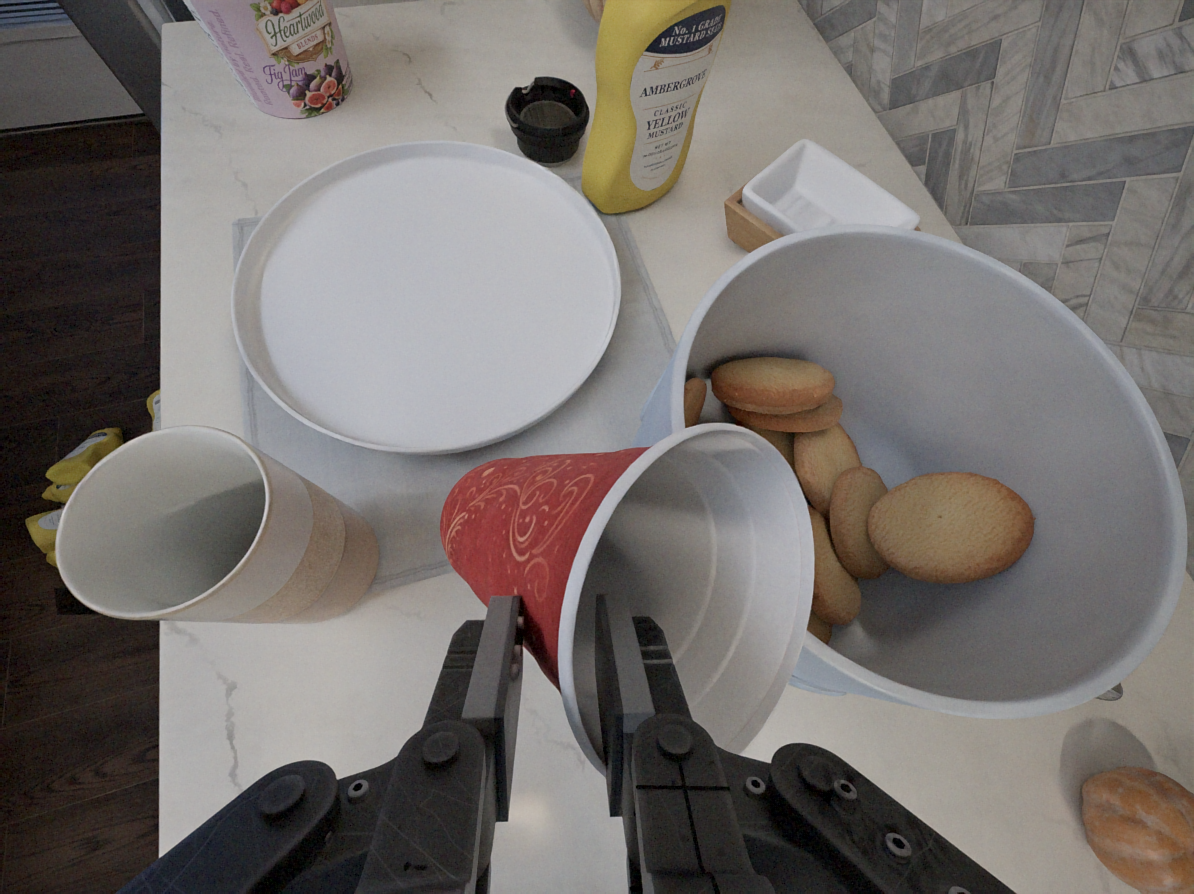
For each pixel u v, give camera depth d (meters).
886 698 0.161
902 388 0.297
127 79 0.518
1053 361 0.223
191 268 0.359
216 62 0.436
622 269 0.384
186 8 0.480
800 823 0.060
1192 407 0.305
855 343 0.291
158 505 0.198
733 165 0.435
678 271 0.388
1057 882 0.261
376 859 0.054
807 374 0.271
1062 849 0.266
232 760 0.255
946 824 0.267
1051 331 0.218
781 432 0.309
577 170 0.420
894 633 0.280
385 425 0.315
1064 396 0.223
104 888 0.930
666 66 0.303
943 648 0.234
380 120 0.425
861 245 0.226
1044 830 0.269
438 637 0.282
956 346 0.256
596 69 0.313
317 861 0.058
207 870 0.053
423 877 0.052
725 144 0.443
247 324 0.329
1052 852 0.265
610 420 0.337
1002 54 0.358
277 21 0.352
